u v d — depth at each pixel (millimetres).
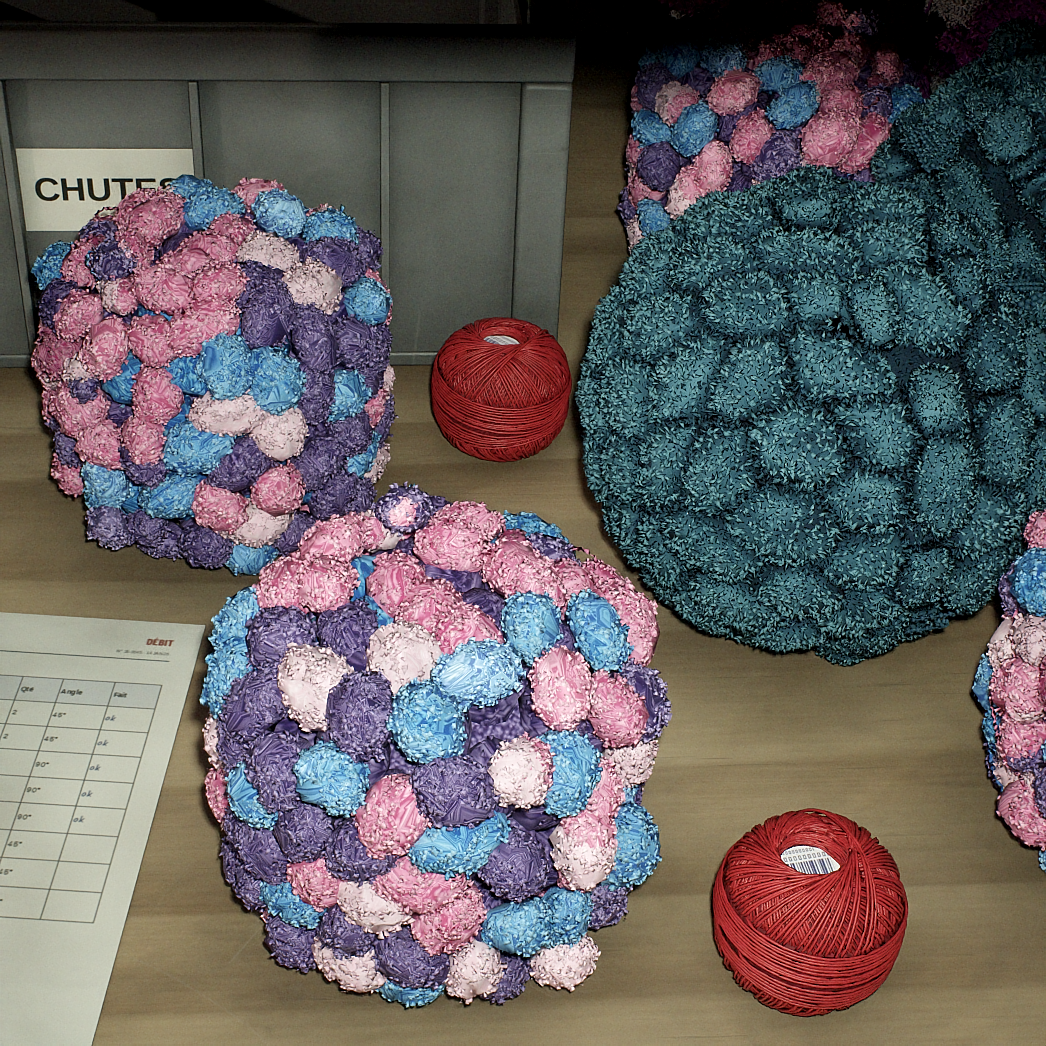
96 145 830
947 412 650
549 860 596
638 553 724
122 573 785
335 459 754
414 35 802
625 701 575
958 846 685
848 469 661
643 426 689
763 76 889
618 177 1068
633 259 739
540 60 812
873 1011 627
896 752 721
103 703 724
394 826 548
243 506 747
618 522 715
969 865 678
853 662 743
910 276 666
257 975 628
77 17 1086
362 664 570
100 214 850
